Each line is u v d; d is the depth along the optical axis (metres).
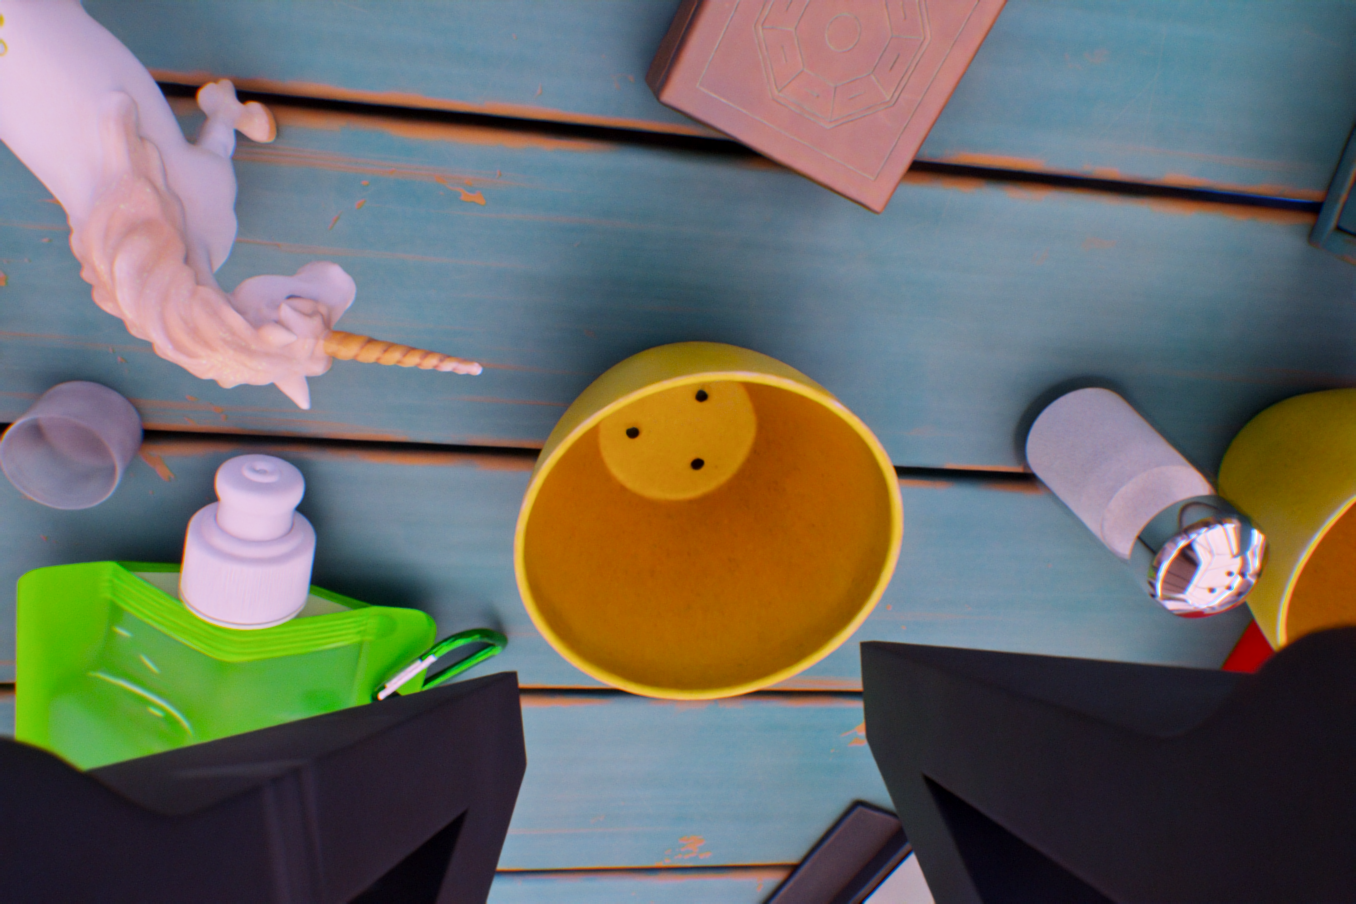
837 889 0.440
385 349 0.192
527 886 0.420
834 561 0.288
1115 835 0.052
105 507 0.307
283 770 0.058
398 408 0.302
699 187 0.279
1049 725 0.058
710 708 0.381
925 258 0.299
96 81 0.188
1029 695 0.061
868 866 0.431
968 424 0.330
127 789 0.055
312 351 0.193
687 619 0.301
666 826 0.412
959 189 0.289
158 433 0.303
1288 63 0.282
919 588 0.364
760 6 0.230
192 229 0.201
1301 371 0.336
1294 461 0.298
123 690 0.307
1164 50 0.276
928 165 0.297
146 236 0.185
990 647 0.383
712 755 0.394
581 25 0.255
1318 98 0.288
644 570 0.309
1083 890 0.073
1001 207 0.293
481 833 0.088
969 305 0.308
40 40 0.181
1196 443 0.346
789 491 0.307
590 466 0.308
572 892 0.425
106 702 0.308
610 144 0.272
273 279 0.198
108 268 0.183
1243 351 0.329
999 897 0.072
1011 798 0.065
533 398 0.306
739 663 0.288
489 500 0.322
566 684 0.366
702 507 0.324
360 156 0.264
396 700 0.085
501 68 0.257
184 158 0.203
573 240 0.282
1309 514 0.283
